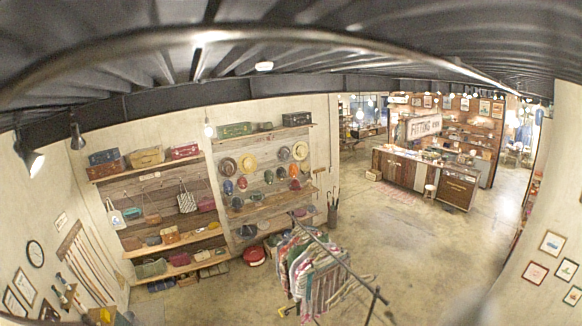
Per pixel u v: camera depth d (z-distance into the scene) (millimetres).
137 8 254
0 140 581
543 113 4850
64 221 1490
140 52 324
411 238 3458
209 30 362
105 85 861
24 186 910
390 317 2088
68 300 985
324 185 4029
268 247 3393
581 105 422
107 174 1987
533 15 192
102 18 320
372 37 566
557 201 725
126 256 2299
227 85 1851
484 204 3908
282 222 3443
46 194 1263
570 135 580
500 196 4027
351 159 7986
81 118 1265
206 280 2955
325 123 3667
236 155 3030
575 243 475
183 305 2446
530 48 387
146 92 1518
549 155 60
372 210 4556
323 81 2329
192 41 361
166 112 1650
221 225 3212
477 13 340
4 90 142
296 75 2153
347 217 4422
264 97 2055
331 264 1526
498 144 4136
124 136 2223
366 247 3454
